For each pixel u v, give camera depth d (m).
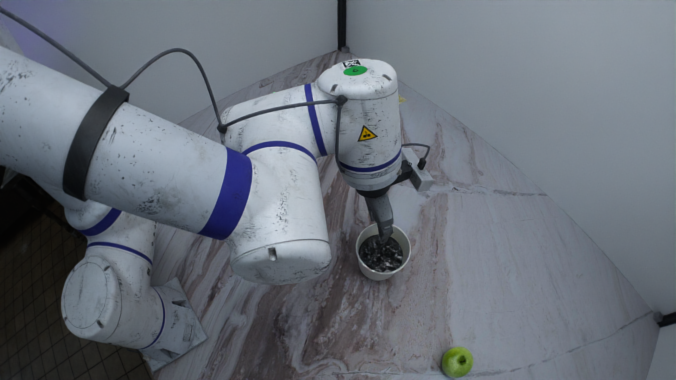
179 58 0.816
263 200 0.235
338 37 1.225
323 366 0.540
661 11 0.242
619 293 0.565
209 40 0.848
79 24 0.483
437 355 0.545
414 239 0.719
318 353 0.558
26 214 1.620
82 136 0.129
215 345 0.556
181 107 0.960
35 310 1.147
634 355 0.439
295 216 0.241
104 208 0.371
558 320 0.555
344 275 0.667
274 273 0.253
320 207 0.276
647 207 0.464
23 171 0.113
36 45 0.414
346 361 0.547
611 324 0.515
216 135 0.947
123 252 0.411
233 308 0.612
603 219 0.620
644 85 0.360
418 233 0.728
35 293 1.220
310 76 1.145
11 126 0.093
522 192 0.801
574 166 0.653
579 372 0.458
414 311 0.610
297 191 0.258
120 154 0.151
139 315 0.393
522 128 0.765
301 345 0.568
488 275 0.651
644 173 0.446
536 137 0.734
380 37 1.056
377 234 0.674
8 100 0.088
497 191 0.804
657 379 0.343
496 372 0.503
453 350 0.508
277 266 0.238
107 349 1.113
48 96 0.110
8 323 1.030
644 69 0.342
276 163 0.269
